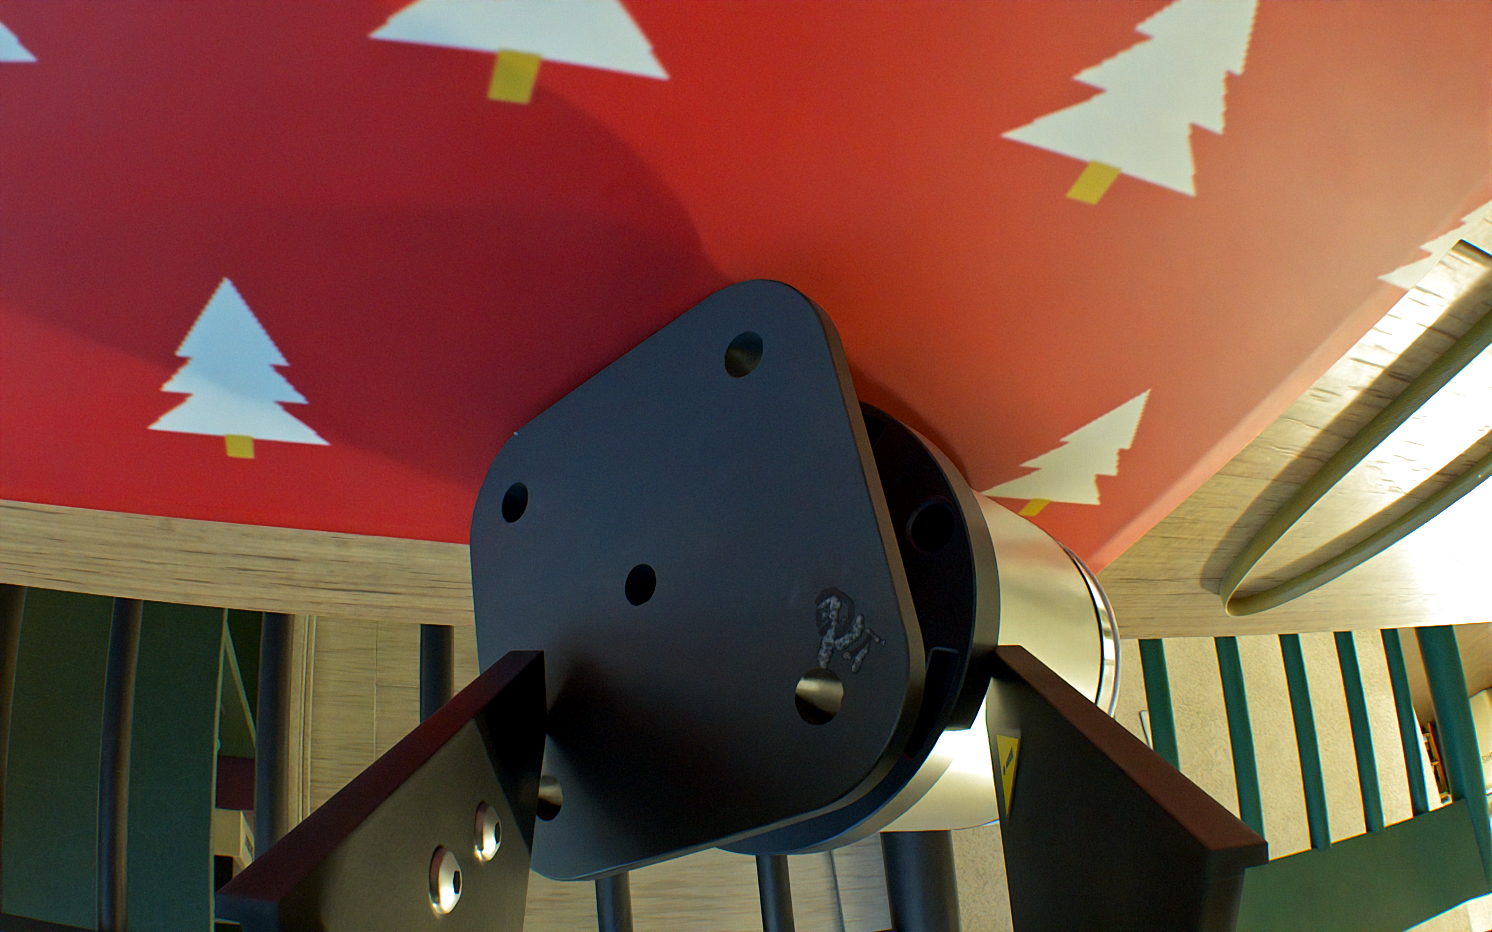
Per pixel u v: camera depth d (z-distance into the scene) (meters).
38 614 0.661
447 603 0.207
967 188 0.127
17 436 0.140
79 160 0.100
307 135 0.105
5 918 0.260
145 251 0.114
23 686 0.627
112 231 0.110
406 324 0.135
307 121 0.104
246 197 0.111
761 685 0.112
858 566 0.108
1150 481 0.201
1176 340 0.161
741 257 0.133
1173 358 0.165
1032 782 0.105
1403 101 0.117
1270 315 0.158
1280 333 0.162
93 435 0.143
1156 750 0.482
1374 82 0.115
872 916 1.601
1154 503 0.209
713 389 0.129
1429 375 0.178
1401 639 3.136
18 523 0.161
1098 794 0.083
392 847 0.072
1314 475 0.211
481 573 0.149
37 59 0.086
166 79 0.094
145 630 0.694
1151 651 0.500
